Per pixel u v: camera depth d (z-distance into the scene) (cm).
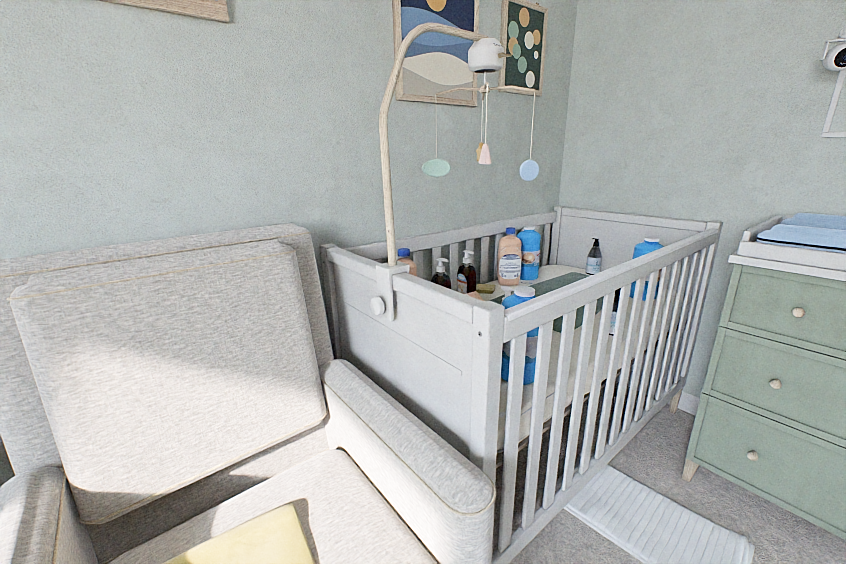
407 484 82.1
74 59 83.8
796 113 135.5
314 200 125.6
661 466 152.6
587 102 191.5
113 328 78.8
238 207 111.7
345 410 102.0
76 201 89.4
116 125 90.7
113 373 79.2
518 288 97.9
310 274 114.0
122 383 80.2
